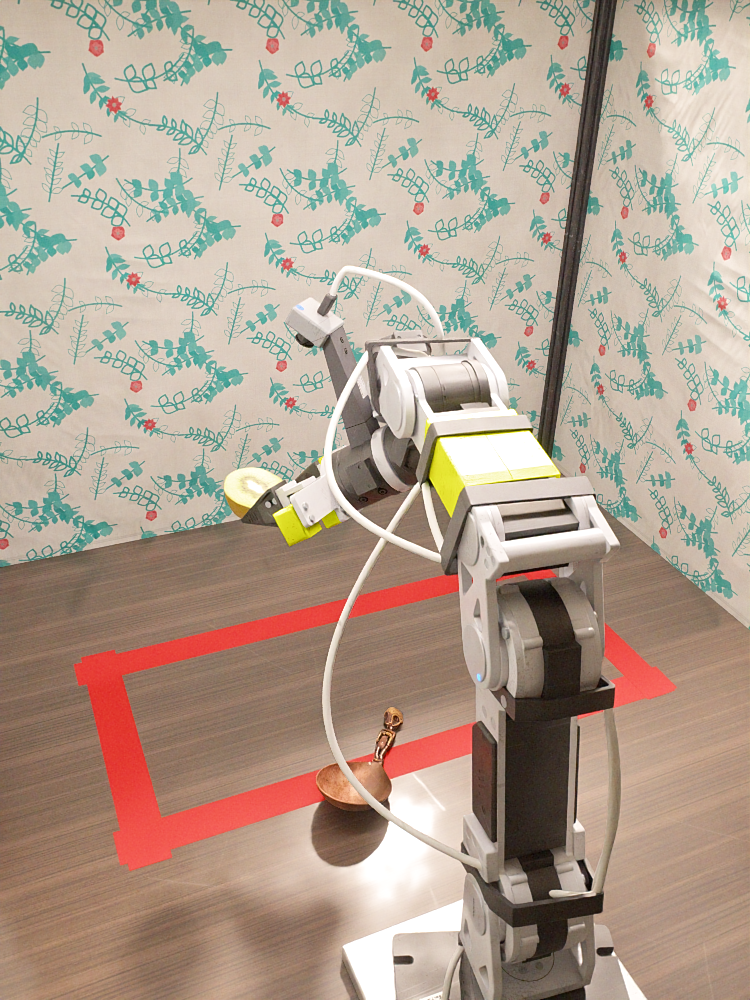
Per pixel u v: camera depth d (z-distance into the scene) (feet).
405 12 3.530
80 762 3.064
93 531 4.084
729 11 3.270
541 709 1.808
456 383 2.169
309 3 3.377
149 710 3.277
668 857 2.808
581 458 4.640
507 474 1.928
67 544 4.063
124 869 2.719
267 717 3.264
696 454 3.857
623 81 3.841
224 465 4.187
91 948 2.506
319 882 2.700
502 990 2.069
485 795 2.022
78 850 2.771
